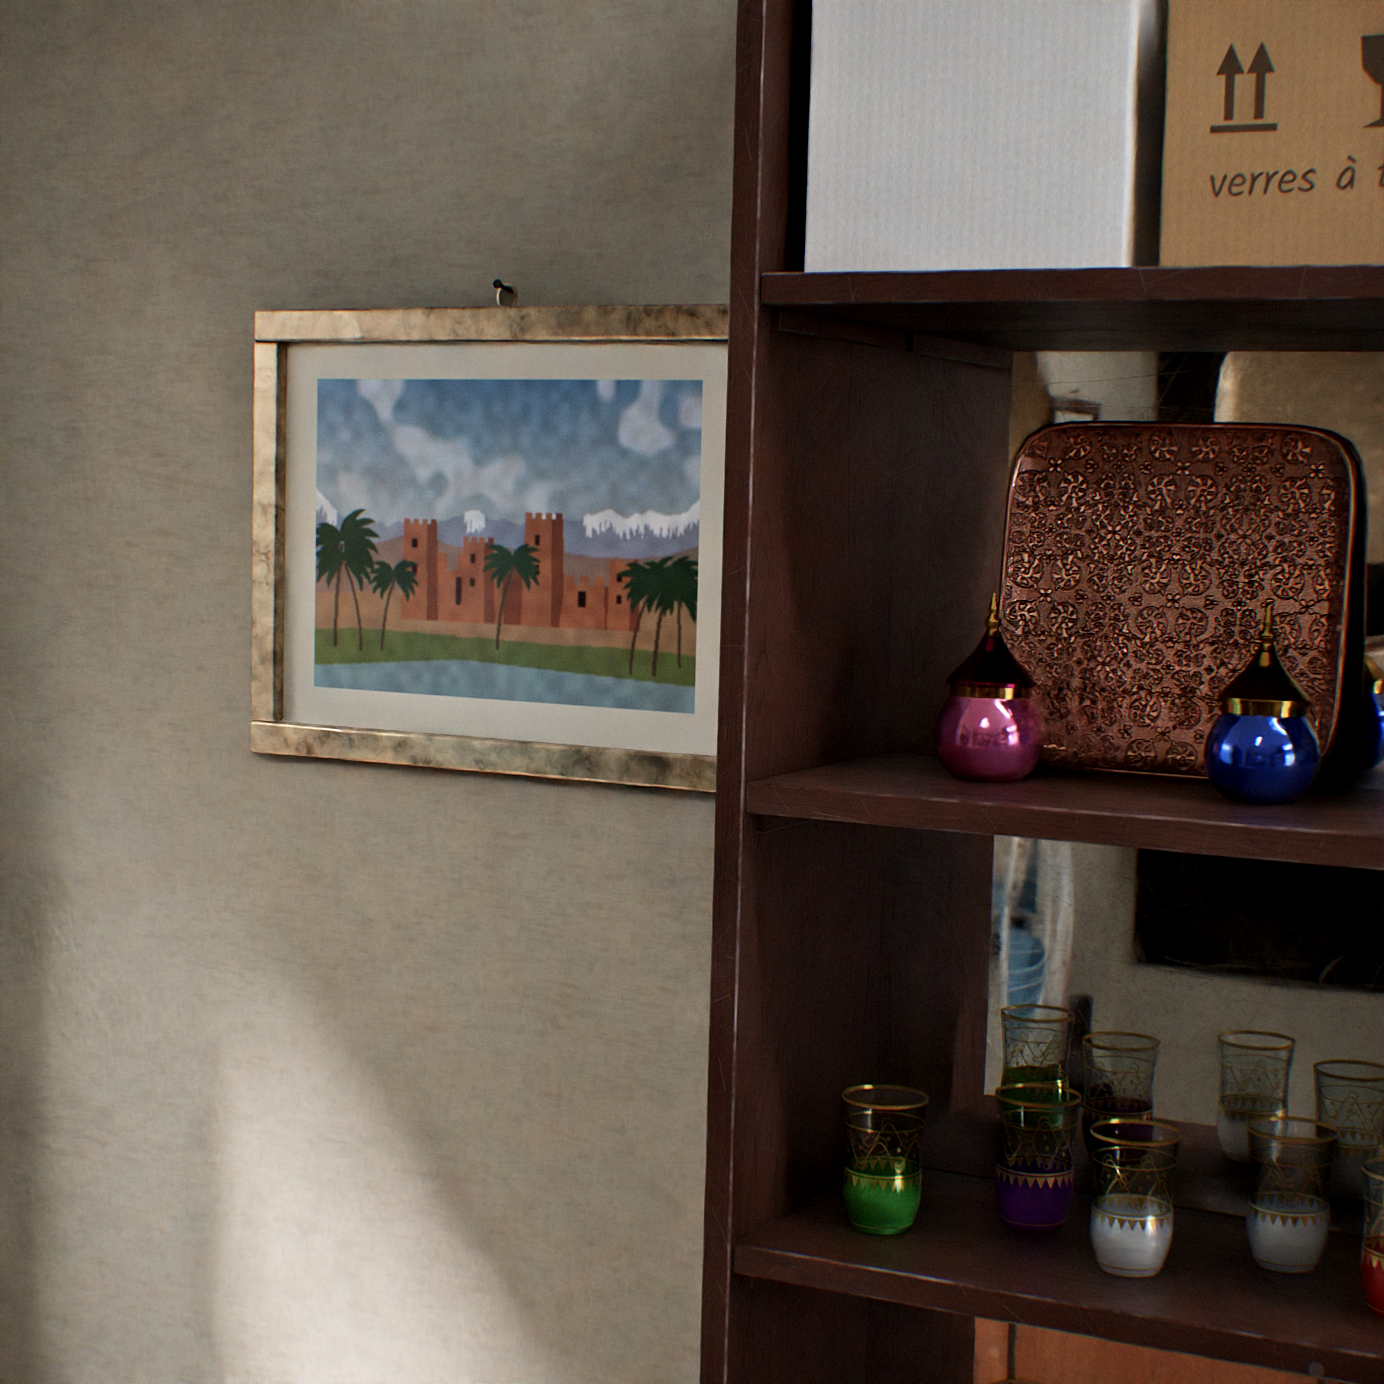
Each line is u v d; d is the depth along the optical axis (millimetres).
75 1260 2173
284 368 1995
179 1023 2103
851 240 1547
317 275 1991
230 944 2073
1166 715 1657
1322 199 1414
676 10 1831
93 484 2109
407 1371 2019
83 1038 2152
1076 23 1473
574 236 1882
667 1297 1904
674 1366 1905
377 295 1966
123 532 2097
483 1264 1978
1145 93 1487
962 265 1515
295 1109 2053
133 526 2092
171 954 2102
